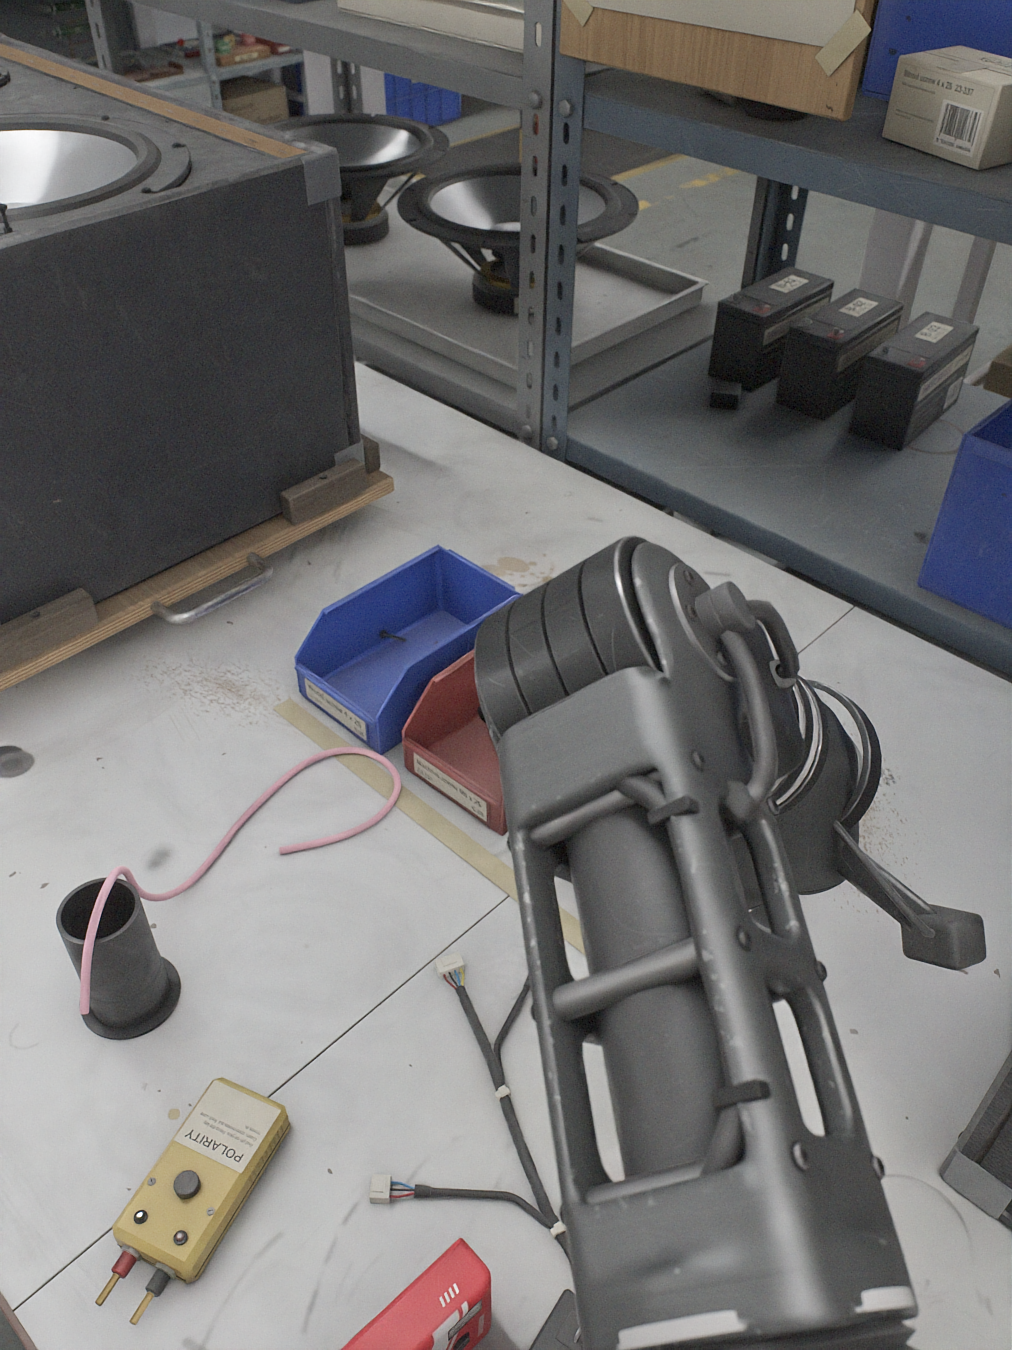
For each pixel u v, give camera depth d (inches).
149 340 33.45
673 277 59.86
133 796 33.76
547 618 12.23
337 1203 24.71
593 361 54.27
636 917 10.64
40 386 31.62
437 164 177.65
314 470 40.88
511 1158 25.49
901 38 37.77
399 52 45.09
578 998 10.58
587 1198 9.77
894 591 40.62
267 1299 23.22
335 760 34.96
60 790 33.92
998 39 35.74
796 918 11.17
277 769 34.65
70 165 37.77
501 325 56.92
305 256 36.14
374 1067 27.16
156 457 35.60
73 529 34.62
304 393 38.81
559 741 11.64
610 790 11.20
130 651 38.85
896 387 46.55
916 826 33.08
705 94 39.61
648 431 49.15
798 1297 8.27
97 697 37.07
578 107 40.14
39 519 33.59
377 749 34.96
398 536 44.27
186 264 33.16
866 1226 9.29
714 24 34.33
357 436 41.66
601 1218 9.39
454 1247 21.67
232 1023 28.03
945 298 139.86
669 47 35.81
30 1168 25.24
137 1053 27.39
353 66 74.01
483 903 30.86
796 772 14.71
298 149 35.62
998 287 142.59
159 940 29.88
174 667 38.23
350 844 32.41
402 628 39.38
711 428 49.39
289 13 49.12
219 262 33.94
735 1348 8.33
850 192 34.63
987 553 38.00
